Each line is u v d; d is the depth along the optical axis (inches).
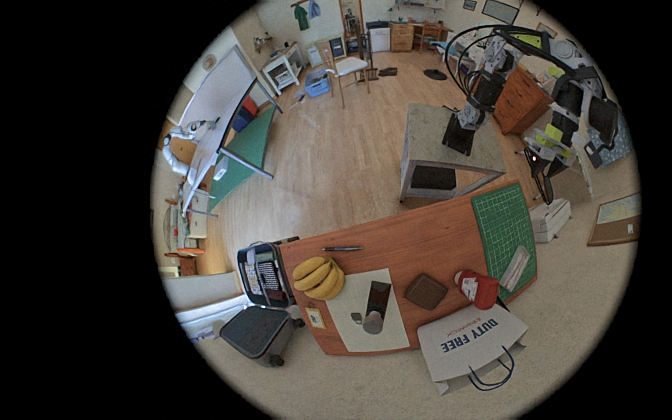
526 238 16.22
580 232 14.47
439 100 58.78
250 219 45.05
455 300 14.71
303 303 13.95
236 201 46.28
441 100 58.86
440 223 16.55
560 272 11.74
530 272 15.11
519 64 23.79
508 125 50.15
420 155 19.62
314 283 11.74
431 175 36.88
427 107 21.67
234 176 39.62
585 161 17.86
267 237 44.12
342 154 51.27
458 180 50.38
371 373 9.24
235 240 42.28
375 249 15.83
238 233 43.19
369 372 9.43
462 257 15.81
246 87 23.14
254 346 6.02
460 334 9.55
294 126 54.50
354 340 13.17
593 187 17.09
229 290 27.97
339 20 36.02
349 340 13.13
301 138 52.89
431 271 15.47
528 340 5.86
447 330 10.96
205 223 40.02
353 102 57.14
